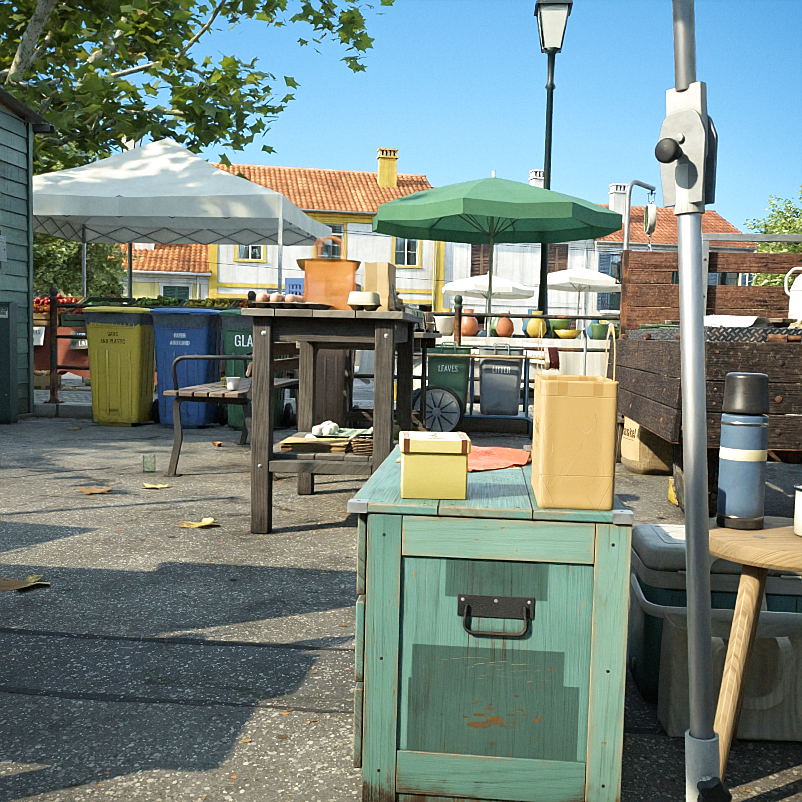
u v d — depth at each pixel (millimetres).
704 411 1058
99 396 7067
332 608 2546
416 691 1461
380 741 1467
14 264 7362
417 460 1480
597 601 1419
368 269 3600
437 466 1481
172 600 2585
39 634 2270
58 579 2771
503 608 1437
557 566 1426
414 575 1449
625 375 4366
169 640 2249
